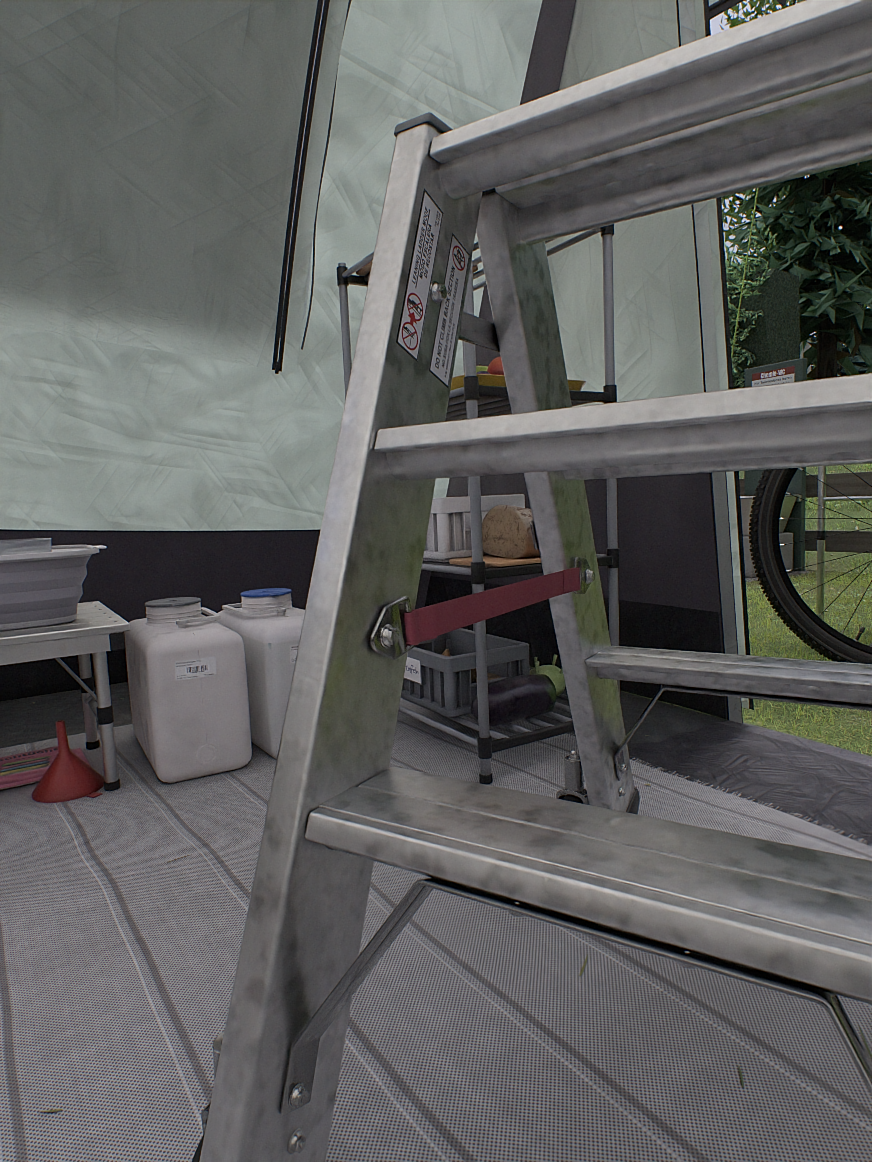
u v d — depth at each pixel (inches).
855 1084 23.06
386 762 20.66
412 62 61.27
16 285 61.12
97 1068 25.13
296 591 87.90
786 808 43.05
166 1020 27.35
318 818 17.70
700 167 23.21
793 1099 22.60
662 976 28.59
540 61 62.94
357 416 20.08
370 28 58.87
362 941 31.75
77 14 51.64
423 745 56.87
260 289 66.99
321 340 72.71
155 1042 26.24
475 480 46.38
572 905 14.05
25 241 59.69
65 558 47.77
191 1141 22.04
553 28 61.04
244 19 54.36
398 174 21.71
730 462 27.09
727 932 12.59
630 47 55.31
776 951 12.15
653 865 14.61
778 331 369.34
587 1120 22.16
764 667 30.22
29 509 71.23
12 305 61.62
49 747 57.39
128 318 64.96
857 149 21.13
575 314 65.81
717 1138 21.36
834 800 43.58
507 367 28.25
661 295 57.30
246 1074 16.70
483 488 82.76
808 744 53.37
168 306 65.43
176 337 67.00
